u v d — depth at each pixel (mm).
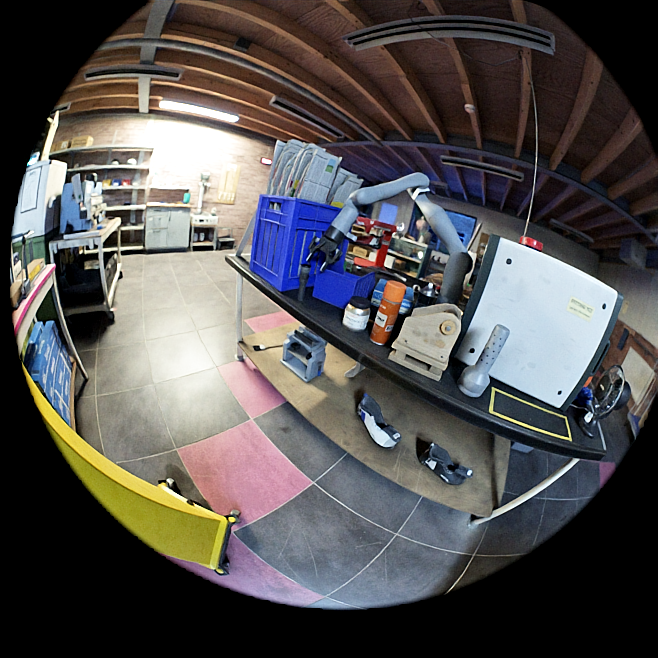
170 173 2771
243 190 4236
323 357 1182
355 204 817
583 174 1234
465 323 572
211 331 1537
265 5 514
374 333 633
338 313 781
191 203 3384
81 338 612
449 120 2146
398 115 2431
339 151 4934
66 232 512
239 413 922
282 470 667
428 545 258
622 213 847
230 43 897
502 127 1692
